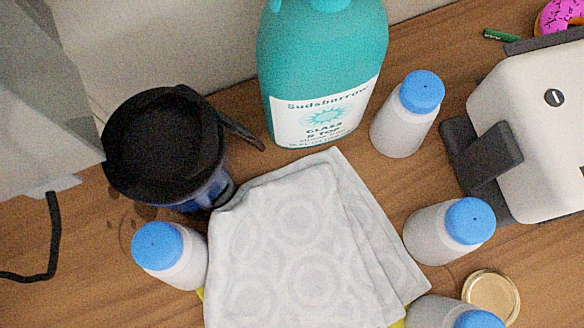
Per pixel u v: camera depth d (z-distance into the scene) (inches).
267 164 17.64
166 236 12.39
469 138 17.21
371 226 16.84
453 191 17.43
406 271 16.33
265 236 16.10
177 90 11.07
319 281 15.65
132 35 13.43
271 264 15.80
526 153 13.12
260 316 15.24
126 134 11.57
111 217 16.86
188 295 16.03
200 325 15.72
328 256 15.95
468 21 19.92
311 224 16.29
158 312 15.83
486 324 11.82
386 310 15.70
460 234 12.65
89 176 17.35
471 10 20.11
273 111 14.24
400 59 19.23
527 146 12.97
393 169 17.67
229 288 15.20
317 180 16.71
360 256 16.04
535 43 13.65
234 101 18.46
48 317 15.70
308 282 15.63
